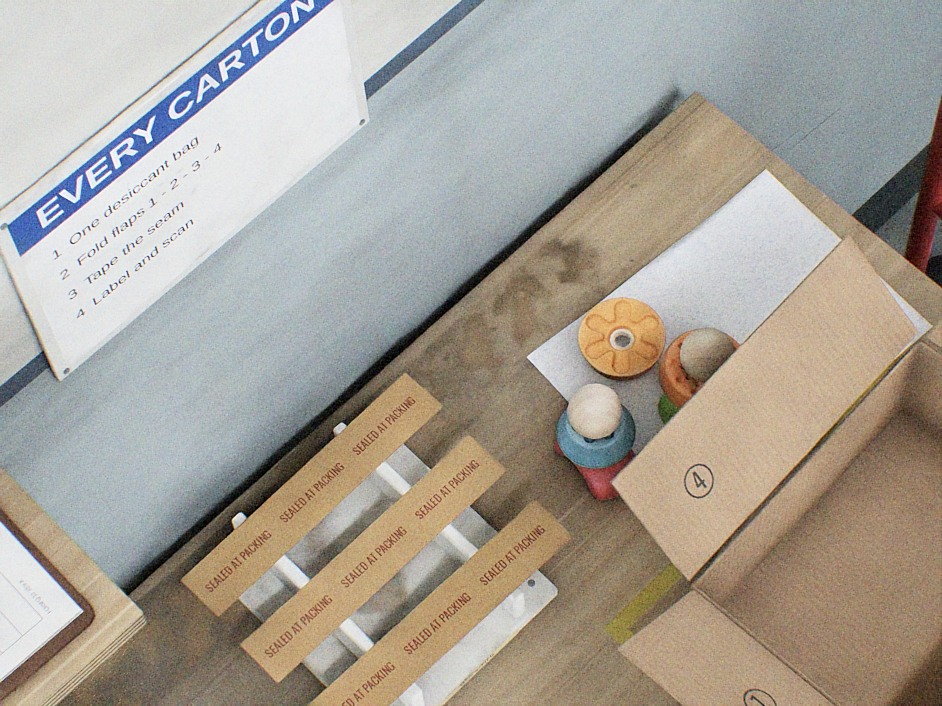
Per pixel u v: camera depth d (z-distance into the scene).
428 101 1.996
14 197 1.640
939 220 3.187
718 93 2.459
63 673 1.524
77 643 1.533
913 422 2.169
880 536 2.121
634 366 2.190
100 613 1.541
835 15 2.559
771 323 1.999
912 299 2.235
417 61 1.937
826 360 2.023
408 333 2.275
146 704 2.092
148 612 2.130
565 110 2.209
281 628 2.058
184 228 1.817
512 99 2.112
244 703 2.088
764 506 2.005
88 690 2.100
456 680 2.073
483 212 2.222
